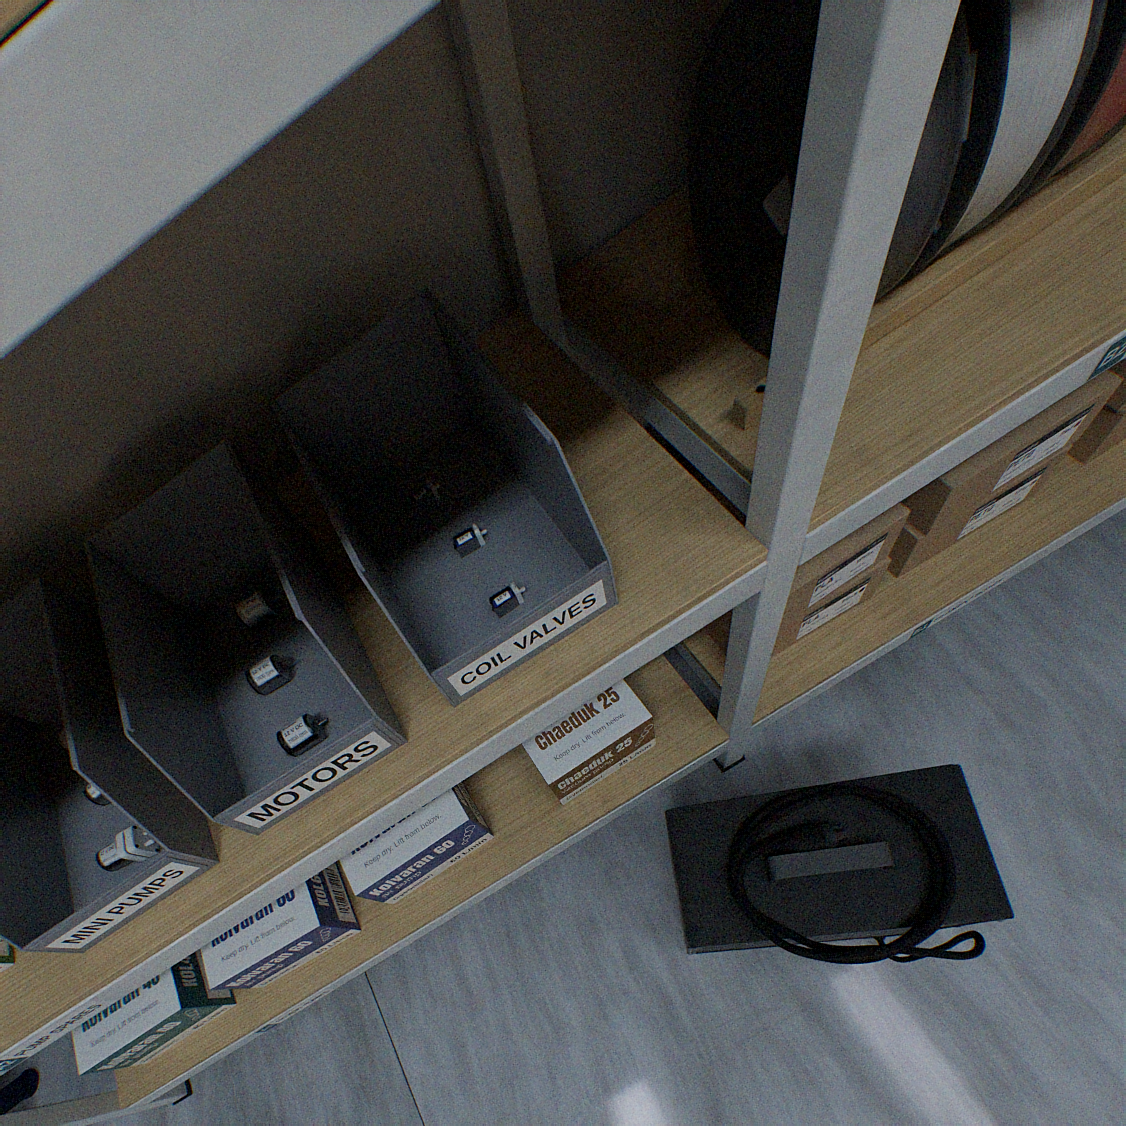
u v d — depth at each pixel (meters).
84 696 0.469
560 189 0.550
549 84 0.486
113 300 0.470
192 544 0.544
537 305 0.581
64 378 0.495
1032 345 0.421
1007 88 0.332
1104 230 0.431
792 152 0.368
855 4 0.197
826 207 0.246
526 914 0.941
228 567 0.580
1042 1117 0.682
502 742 0.486
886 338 0.460
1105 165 0.425
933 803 0.547
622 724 0.731
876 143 0.223
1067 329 0.417
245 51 0.137
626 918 0.892
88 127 0.135
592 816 0.811
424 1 0.143
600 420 0.524
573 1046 0.860
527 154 0.480
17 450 0.520
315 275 0.517
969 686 0.844
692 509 0.467
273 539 0.435
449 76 0.455
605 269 0.581
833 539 0.465
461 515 0.535
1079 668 0.808
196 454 0.590
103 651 0.529
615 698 0.745
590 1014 0.866
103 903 0.469
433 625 0.507
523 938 0.931
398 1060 0.933
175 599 0.583
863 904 0.541
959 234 0.417
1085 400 0.621
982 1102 0.702
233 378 0.552
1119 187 0.438
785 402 0.333
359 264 0.525
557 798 0.835
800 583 0.657
